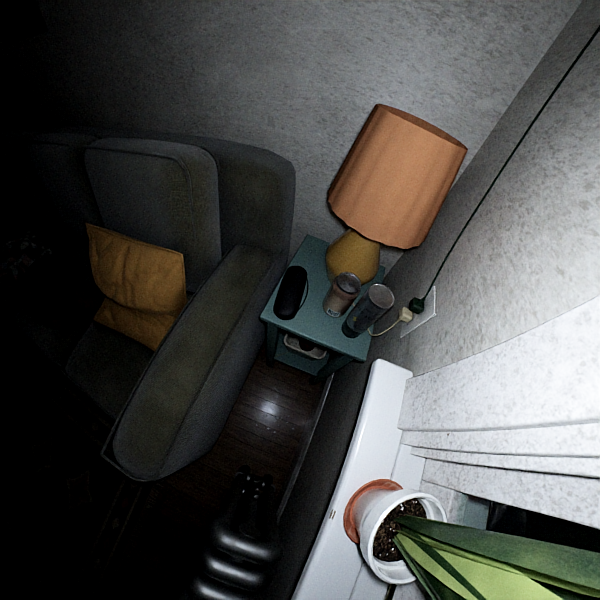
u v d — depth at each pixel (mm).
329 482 411
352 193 311
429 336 324
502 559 54
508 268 191
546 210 144
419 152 218
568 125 113
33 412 589
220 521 297
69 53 268
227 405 631
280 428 883
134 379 514
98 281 426
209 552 248
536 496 96
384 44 221
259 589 217
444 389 214
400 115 279
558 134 127
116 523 502
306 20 215
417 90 270
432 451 217
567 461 77
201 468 727
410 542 126
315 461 578
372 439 260
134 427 310
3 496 373
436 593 68
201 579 215
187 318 445
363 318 419
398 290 554
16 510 371
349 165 302
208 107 410
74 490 508
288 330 507
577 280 104
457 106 262
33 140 309
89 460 593
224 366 469
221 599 194
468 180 332
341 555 176
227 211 489
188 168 319
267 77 326
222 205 476
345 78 295
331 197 361
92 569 375
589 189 96
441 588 74
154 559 474
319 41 244
